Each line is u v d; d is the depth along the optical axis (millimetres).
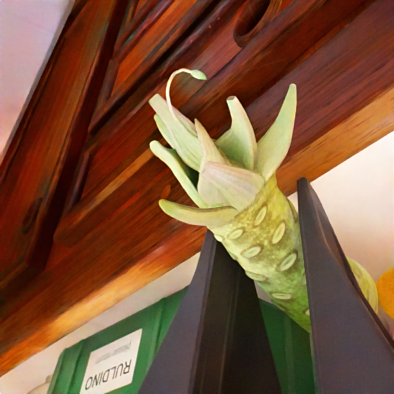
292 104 149
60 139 642
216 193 149
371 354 118
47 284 384
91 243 350
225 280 165
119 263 296
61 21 159
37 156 714
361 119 188
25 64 172
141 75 462
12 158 879
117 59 571
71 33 1076
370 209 298
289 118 150
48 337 351
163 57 445
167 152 154
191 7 425
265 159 157
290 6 275
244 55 293
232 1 356
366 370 117
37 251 480
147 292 386
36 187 620
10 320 416
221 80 302
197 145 157
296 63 282
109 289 298
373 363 117
